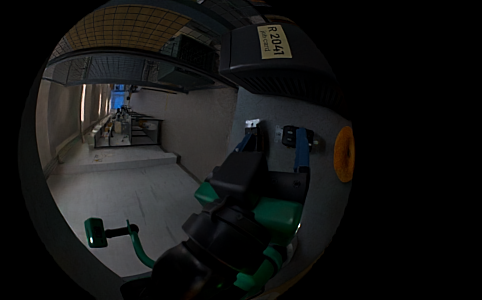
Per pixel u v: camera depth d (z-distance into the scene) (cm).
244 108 27.9
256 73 12.9
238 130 30.4
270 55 8.9
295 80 9.3
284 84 12.2
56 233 8.3
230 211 5.1
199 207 133.6
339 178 6.6
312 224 11.7
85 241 57.5
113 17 16.5
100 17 12.0
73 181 120.6
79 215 79.0
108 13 12.0
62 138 213.1
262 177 5.4
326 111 9.8
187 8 10.7
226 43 14.1
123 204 115.9
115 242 70.9
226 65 15.4
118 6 10.1
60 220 12.1
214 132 157.4
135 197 131.5
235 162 6.4
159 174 192.5
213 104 153.6
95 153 221.6
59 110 175.3
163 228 98.6
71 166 131.3
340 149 6.4
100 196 115.9
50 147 100.6
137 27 29.5
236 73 15.2
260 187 5.3
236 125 30.8
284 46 6.6
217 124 151.4
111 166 173.2
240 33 11.1
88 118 363.3
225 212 5.2
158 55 60.2
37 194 6.5
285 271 12.1
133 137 388.7
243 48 11.9
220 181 5.9
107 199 115.4
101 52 41.8
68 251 9.0
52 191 83.1
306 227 12.9
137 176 175.3
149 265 19.8
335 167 8.0
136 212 110.3
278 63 8.5
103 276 17.1
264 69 10.9
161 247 78.8
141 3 7.4
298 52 5.3
